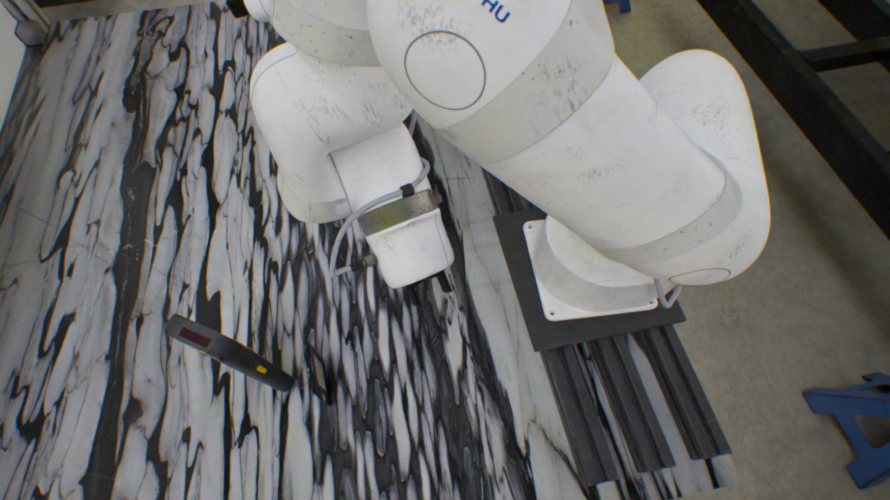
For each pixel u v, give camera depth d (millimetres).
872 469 1211
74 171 661
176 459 484
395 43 171
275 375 454
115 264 591
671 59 315
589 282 456
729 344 1427
